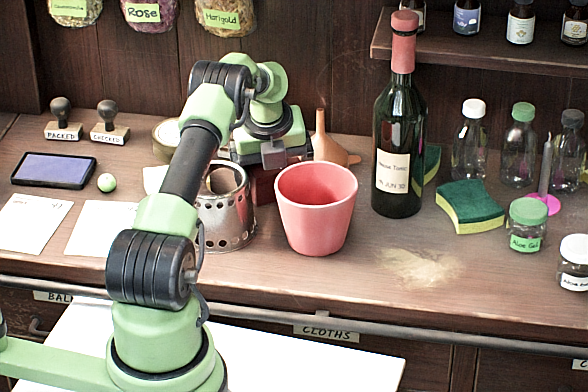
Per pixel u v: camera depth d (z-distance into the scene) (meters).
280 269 1.561
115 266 1.161
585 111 1.716
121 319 1.199
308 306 1.531
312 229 1.540
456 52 1.566
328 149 1.727
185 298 1.195
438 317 1.498
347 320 1.491
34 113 1.880
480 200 1.635
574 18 1.550
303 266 1.566
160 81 1.834
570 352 1.440
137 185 1.720
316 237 1.551
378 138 1.582
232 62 1.366
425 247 1.596
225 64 1.332
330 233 1.551
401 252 1.588
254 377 1.454
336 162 1.728
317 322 1.493
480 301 1.504
